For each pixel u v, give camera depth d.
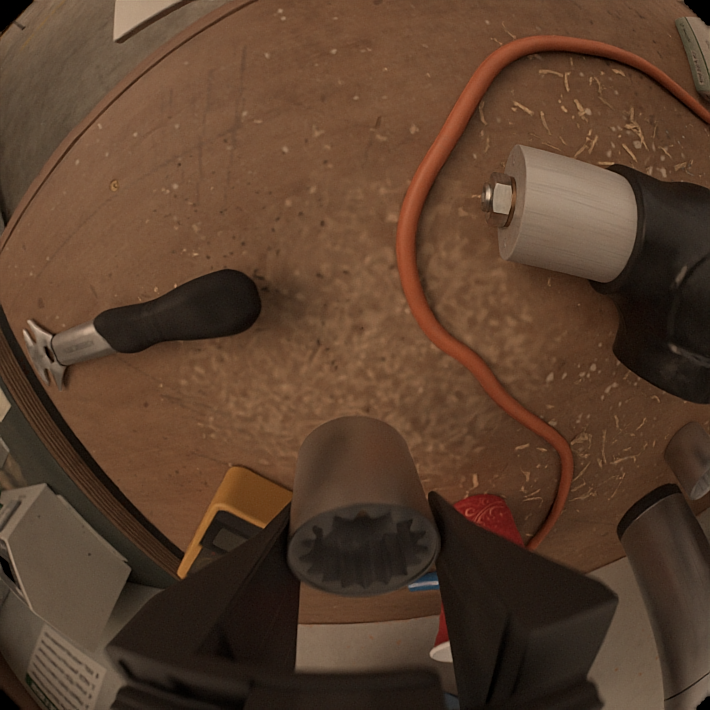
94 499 0.388
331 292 0.167
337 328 0.176
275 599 0.076
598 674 0.177
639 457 0.206
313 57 0.112
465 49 0.104
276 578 0.080
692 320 0.086
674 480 0.219
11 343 0.327
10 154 0.803
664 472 0.214
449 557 0.086
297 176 0.141
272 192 0.146
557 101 0.110
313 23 0.102
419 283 0.155
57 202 0.146
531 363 0.176
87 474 0.393
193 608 0.051
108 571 0.431
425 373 0.184
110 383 0.209
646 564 0.185
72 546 0.385
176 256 0.163
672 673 0.081
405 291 0.157
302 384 0.194
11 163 0.830
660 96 0.090
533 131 0.120
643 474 0.215
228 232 0.156
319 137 0.132
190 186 0.145
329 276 0.164
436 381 0.186
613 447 0.202
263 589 0.071
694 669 0.060
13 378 0.307
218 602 0.055
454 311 0.167
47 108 0.727
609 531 0.254
